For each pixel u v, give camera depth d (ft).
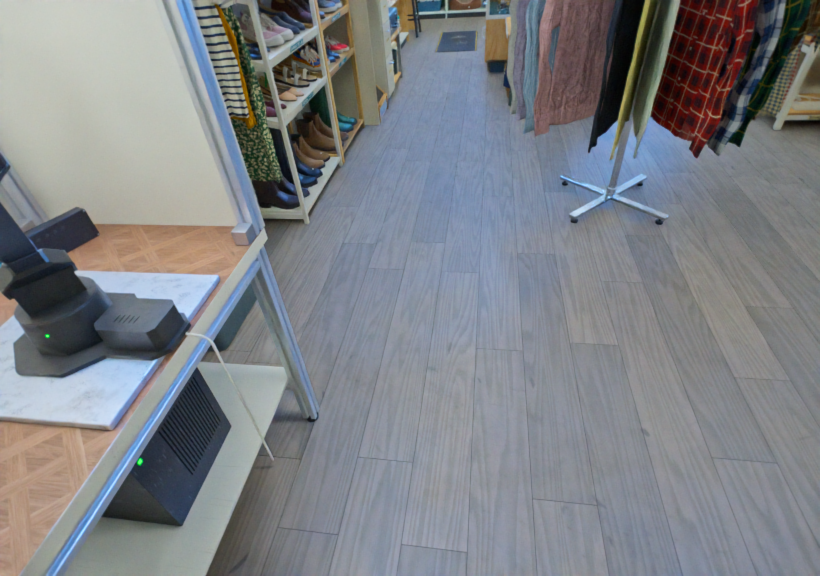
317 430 4.961
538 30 5.833
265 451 4.805
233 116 5.532
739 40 4.784
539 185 8.870
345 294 6.705
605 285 6.488
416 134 11.274
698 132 5.592
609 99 5.849
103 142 3.240
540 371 5.384
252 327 6.288
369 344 5.898
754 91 5.333
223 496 3.657
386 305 6.460
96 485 2.052
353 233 7.970
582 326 5.901
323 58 8.698
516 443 4.690
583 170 9.234
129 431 2.238
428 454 4.659
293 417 5.110
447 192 8.891
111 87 2.960
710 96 5.308
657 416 4.825
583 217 7.890
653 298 6.218
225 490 3.694
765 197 8.009
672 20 4.677
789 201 7.860
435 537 4.042
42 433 2.199
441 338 5.898
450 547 3.971
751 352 5.399
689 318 5.888
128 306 2.546
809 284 6.233
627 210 7.972
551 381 5.262
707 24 5.290
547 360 5.505
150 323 2.424
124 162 3.328
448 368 5.508
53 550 1.852
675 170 8.983
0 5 2.712
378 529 4.125
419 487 4.400
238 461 3.886
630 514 4.085
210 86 2.820
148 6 2.609
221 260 3.233
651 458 4.474
